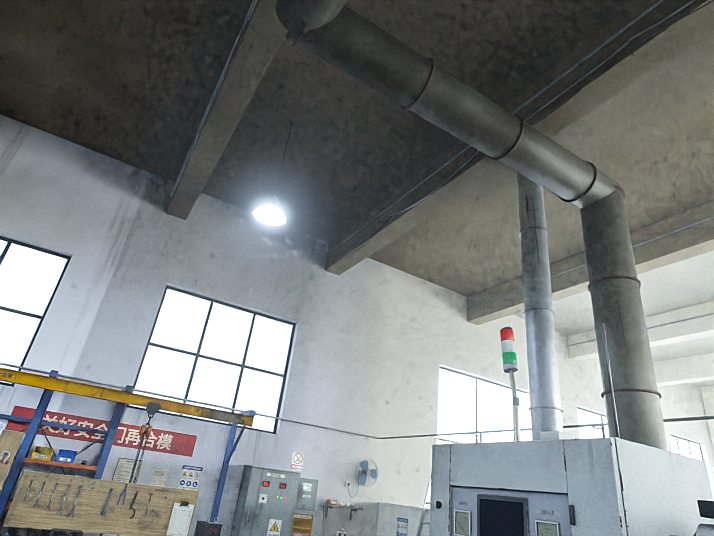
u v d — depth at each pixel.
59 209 7.062
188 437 6.922
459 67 5.391
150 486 4.785
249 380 7.842
